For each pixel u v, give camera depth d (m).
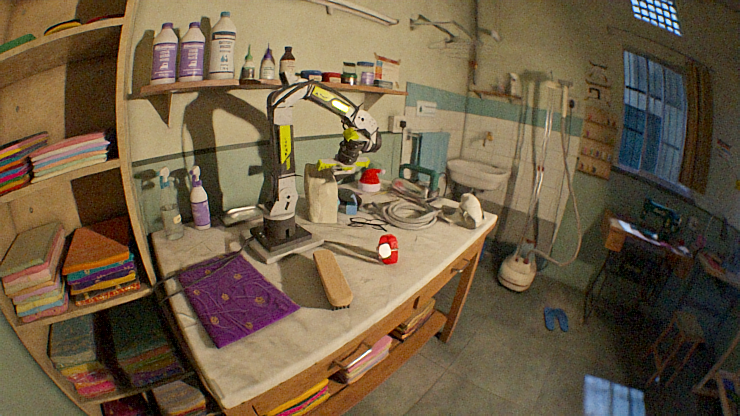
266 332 0.461
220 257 0.667
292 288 0.599
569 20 1.295
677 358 0.532
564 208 1.750
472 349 1.300
